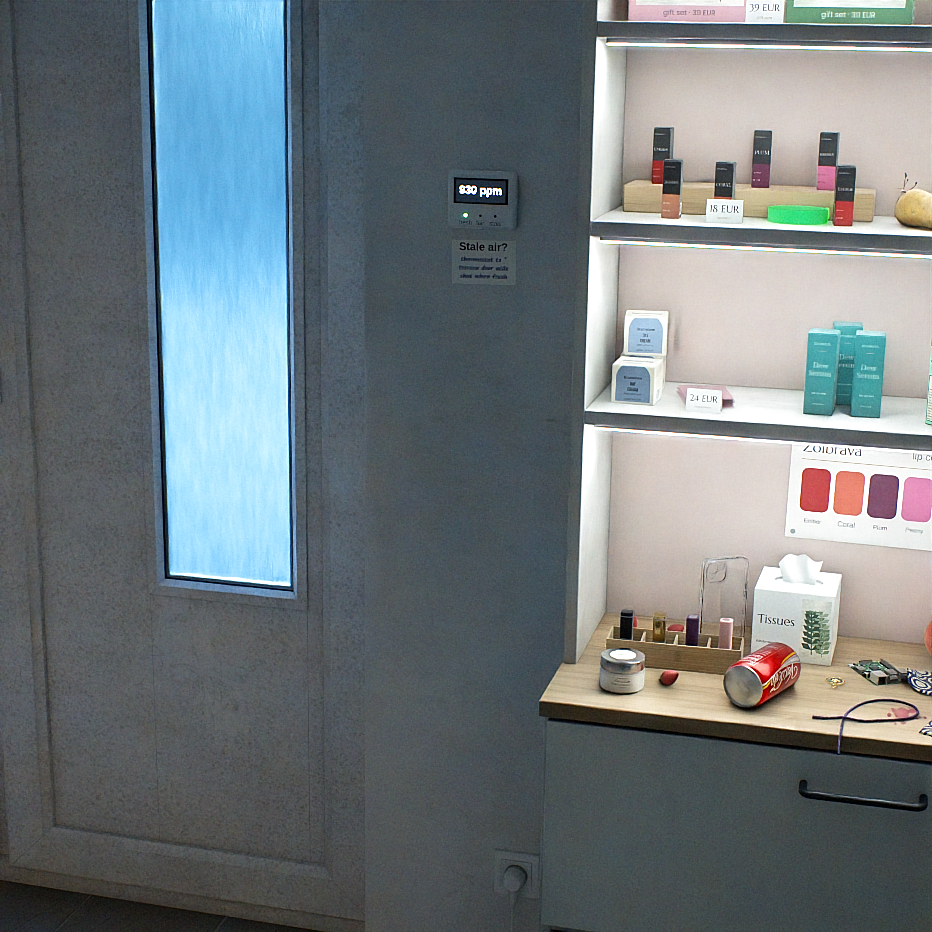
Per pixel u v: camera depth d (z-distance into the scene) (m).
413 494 2.727
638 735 2.282
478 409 2.662
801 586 2.467
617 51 2.375
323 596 3.027
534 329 2.605
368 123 2.595
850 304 2.449
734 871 2.293
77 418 3.082
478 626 2.754
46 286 3.033
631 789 2.304
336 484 2.953
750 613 2.605
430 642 2.784
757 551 2.578
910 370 2.450
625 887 2.343
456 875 2.879
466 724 2.803
